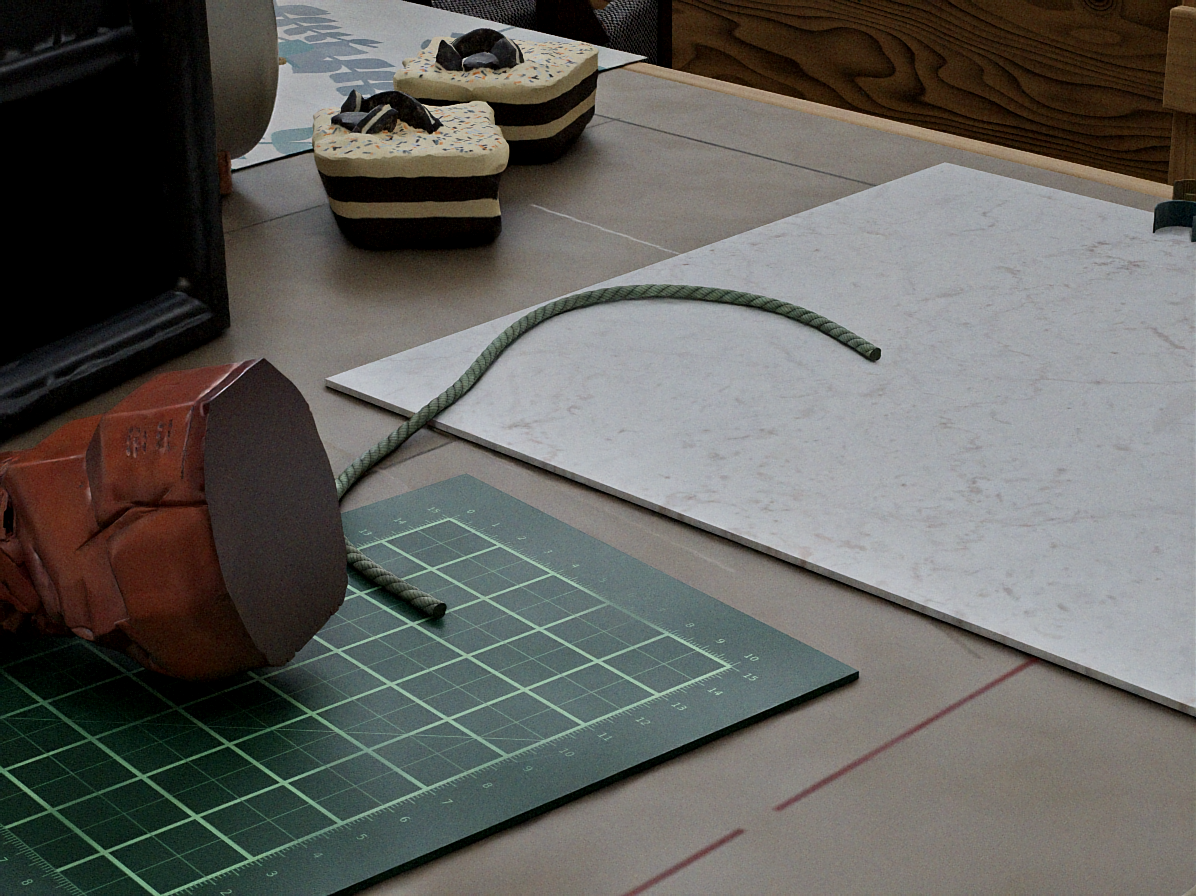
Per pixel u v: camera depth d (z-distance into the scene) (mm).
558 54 1164
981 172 1128
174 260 937
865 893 609
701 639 723
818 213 1076
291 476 691
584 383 900
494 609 741
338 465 843
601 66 1304
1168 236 1046
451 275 1016
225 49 1062
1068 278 1000
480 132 1053
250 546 666
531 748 667
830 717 687
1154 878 614
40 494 679
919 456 840
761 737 677
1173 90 2258
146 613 658
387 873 615
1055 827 636
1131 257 1022
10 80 857
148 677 704
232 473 662
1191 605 740
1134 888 610
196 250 936
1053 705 693
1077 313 964
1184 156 2292
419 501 810
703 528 795
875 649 723
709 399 886
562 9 3241
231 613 657
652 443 851
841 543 779
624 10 3450
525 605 743
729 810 644
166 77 911
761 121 1216
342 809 640
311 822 634
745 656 714
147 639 665
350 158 1023
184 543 651
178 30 906
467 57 1142
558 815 642
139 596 658
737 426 864
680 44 4748
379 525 794
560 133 1151
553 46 1181
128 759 663
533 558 772
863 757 667
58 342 892
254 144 1105
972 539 781
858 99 4496
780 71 4601
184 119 918
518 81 1126
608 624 732
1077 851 626
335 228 1070
